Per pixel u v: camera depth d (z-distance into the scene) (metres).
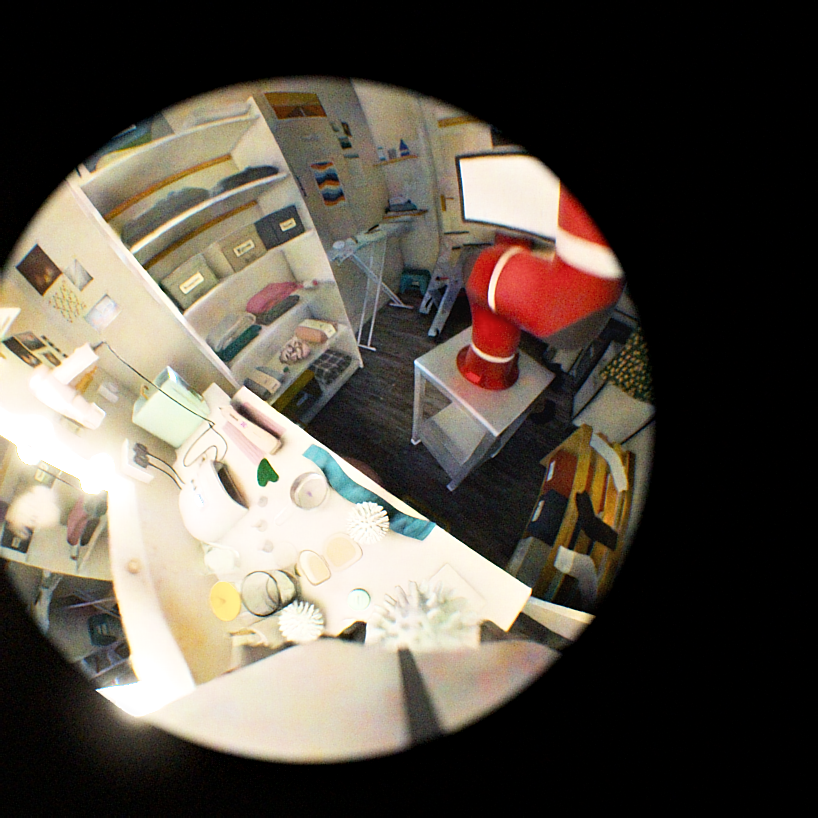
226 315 1.109
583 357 0.655
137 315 0.774
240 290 1.087
